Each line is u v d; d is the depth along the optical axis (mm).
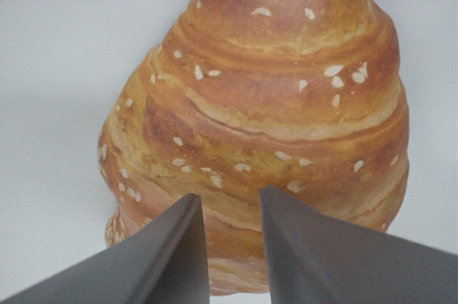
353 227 66
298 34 126
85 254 237
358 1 129
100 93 177
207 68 129
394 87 141
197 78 130
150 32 162
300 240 63
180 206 89
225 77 128
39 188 208
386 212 155
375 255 55
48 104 180
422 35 162
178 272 68
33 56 167
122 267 60
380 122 139
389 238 60
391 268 51
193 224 84
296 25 126
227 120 130
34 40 164
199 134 132
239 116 129
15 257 239
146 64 143
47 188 208
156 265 61
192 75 131
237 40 129
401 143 147
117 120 152
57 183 206
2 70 171
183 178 140
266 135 130
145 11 157
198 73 130
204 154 134
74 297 52
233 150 131
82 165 200
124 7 156
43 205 215
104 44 164
